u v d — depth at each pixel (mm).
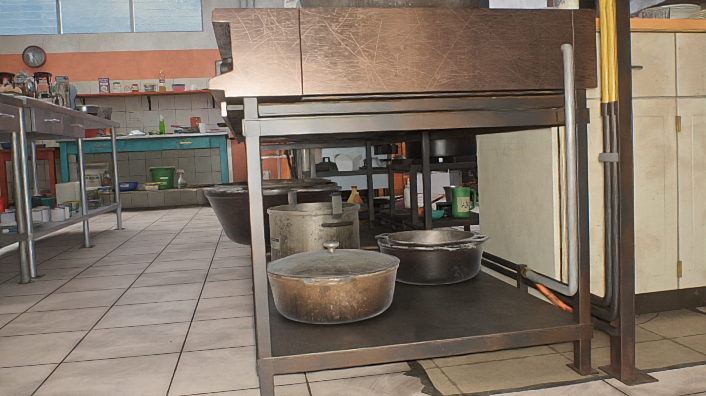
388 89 1263
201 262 3175
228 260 3202
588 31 1340
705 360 1422
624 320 1315
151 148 6673
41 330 1962
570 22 1330
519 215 1931
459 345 1330
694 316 1784
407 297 1723
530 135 1824
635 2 3671
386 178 4890
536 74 1322
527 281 1787
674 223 1764
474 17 1289
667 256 1766
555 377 1375
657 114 1732
